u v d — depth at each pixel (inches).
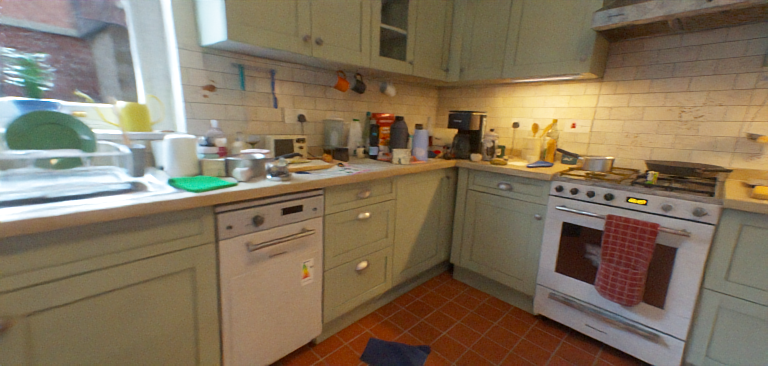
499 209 79.95
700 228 55.86
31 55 50.92
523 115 96.01
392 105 99.95
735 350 56.26
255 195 46.84
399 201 73.31
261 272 51.49
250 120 69.76
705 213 55.48
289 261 54.82
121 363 41.26
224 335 49.32
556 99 89.67
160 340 43.68
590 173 66.33
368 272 70.50
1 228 31.26
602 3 71.00
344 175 58.35
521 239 77.13
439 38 91.51
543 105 92.03
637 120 78.82
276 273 53.46
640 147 78.99
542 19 79.18
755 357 54.97
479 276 88.61
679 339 60.08
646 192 59.95
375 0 72.61
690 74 72.41
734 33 68.07
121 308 40.06
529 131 95.36
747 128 68.20
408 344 67.45
